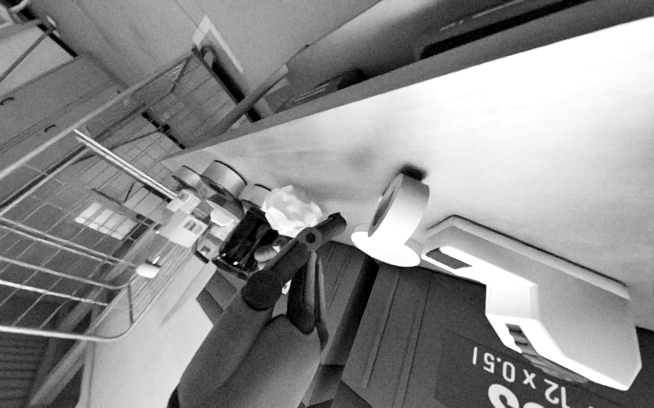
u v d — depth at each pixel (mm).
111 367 1022
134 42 1462
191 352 813
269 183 281
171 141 2912
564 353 107
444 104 89
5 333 1571
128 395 836
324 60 711
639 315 143
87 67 1921
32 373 1420
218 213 573
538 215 114
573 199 97
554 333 111
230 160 278
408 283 264
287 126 155
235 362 79
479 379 180
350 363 240
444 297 234
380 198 178
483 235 139
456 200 136
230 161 282
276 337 86
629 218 91
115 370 990
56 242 2131
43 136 1766
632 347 107
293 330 90
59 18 1668
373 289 282
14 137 1645
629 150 71
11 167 655
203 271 1159
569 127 75
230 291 426
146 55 1530
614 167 78
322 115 129
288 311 99
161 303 1171
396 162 133
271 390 77
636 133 67
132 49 1550
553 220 112
